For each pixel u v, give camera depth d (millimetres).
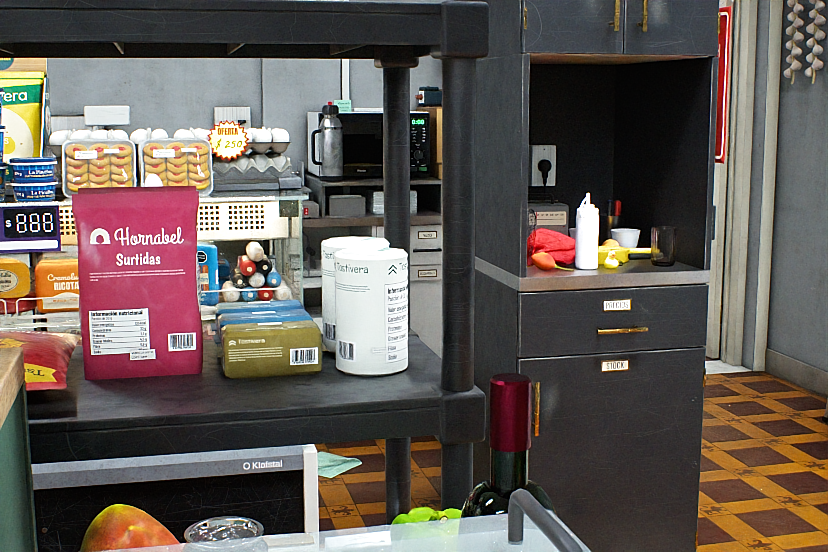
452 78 1166
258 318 1367
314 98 4586
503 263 2716
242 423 1160
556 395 2668
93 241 1270
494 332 2813
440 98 4599
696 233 2746
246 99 4552
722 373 5316
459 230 1191
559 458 2698
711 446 4178
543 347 2640
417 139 4350
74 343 1354
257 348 1289
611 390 2703
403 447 1561
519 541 626
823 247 4849
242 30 1095
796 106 5011
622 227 3104
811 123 4900
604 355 2683
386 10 1128
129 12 1066
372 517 3469
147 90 4448
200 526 813
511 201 2635
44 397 1207
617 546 2779
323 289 1418
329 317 1410
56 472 2483
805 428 4402
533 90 3139
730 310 5466
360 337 1293
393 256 1290
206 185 2547
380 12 1128
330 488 3732
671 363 2733
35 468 2481
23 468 1055
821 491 3679
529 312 2616
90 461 2517
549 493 2707
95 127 4275
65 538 2530
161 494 2570
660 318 2705
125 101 4433
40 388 1147
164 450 1144
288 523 2659
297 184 2711
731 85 5581
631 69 3084
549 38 2520
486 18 1152
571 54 2560
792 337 5123
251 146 2706
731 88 5582
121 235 1278
